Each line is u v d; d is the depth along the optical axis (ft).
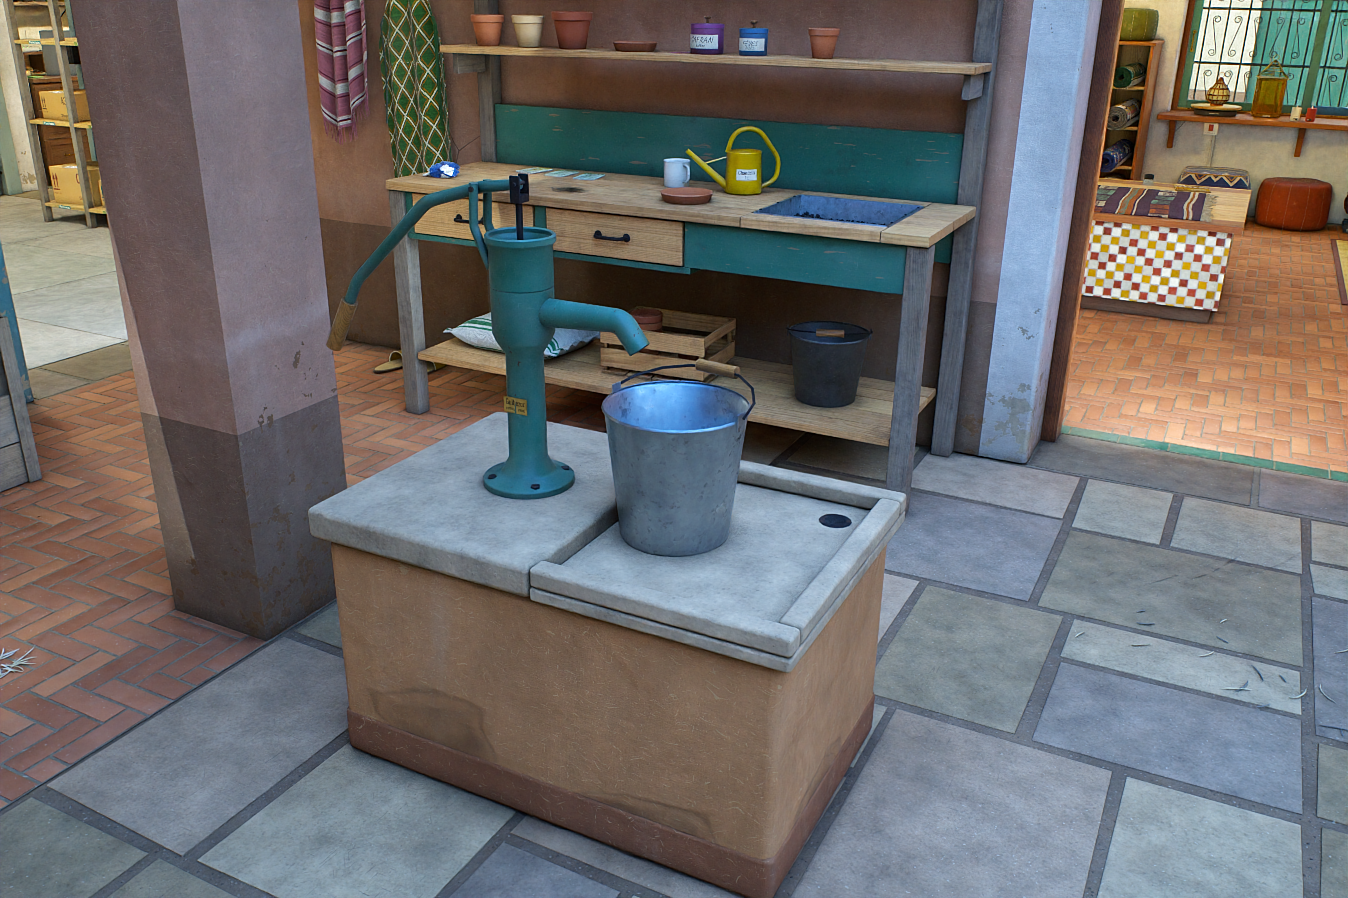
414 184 11.718
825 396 10.976
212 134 7.075
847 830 6.529
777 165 11.335
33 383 13.675
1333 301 18.276
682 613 5.481
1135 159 24.547
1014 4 10.295
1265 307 17.840
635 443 5.966
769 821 5.771
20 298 17.387
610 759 6.124
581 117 12.525
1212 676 8.056
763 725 5.561
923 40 10.764
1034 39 10.316
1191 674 8.078
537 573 5.833
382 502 6.580
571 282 13.520
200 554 8.350
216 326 7.447
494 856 6.289
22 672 7.909
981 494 10.964
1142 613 8.877
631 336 6.151
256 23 7.218
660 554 6.239
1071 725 7.495
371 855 6.283
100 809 6.598
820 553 6.300
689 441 5.894
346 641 6.823
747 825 5.827
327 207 14.901
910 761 7.127
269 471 8.043
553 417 12.798
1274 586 9.314
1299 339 16.163
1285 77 24.663
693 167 12.104
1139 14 23.894
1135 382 14.242
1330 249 22.137
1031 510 10.639
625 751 6.053
